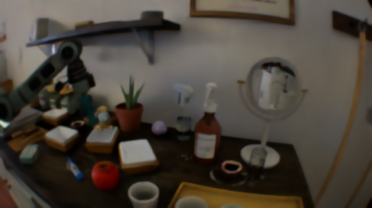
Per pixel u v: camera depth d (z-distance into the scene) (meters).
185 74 0.699
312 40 0.510
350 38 0.442
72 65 0.431
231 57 0.628
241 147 0.621
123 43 0.747
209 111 0.495
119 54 0.768
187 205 0.341
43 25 0.787
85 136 0.645
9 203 0.923
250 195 0.369
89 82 0.488
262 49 0.585
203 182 0.449
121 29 0.595
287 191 0.387
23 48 1.059
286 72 0.458
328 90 0.532
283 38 0.548
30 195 0.477
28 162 0.412
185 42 0.665
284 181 0.427
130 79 0.751
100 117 0.715
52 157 0.480
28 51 1.034
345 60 0.475
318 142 0.591
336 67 0.498
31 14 0.936
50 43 0.863
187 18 0.637
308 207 0.316
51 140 0.513
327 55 0.502
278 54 0.570
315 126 0.582
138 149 0.545
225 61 0.639
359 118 0.497
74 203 0.328
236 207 0.314
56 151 0.517
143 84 0.714
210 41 0.636
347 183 0.567
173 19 0.654
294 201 0.337
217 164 0.527
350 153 0.540
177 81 0.717
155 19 0.508
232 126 0.695
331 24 0.461
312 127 0.588
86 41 0.810
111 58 0.786
